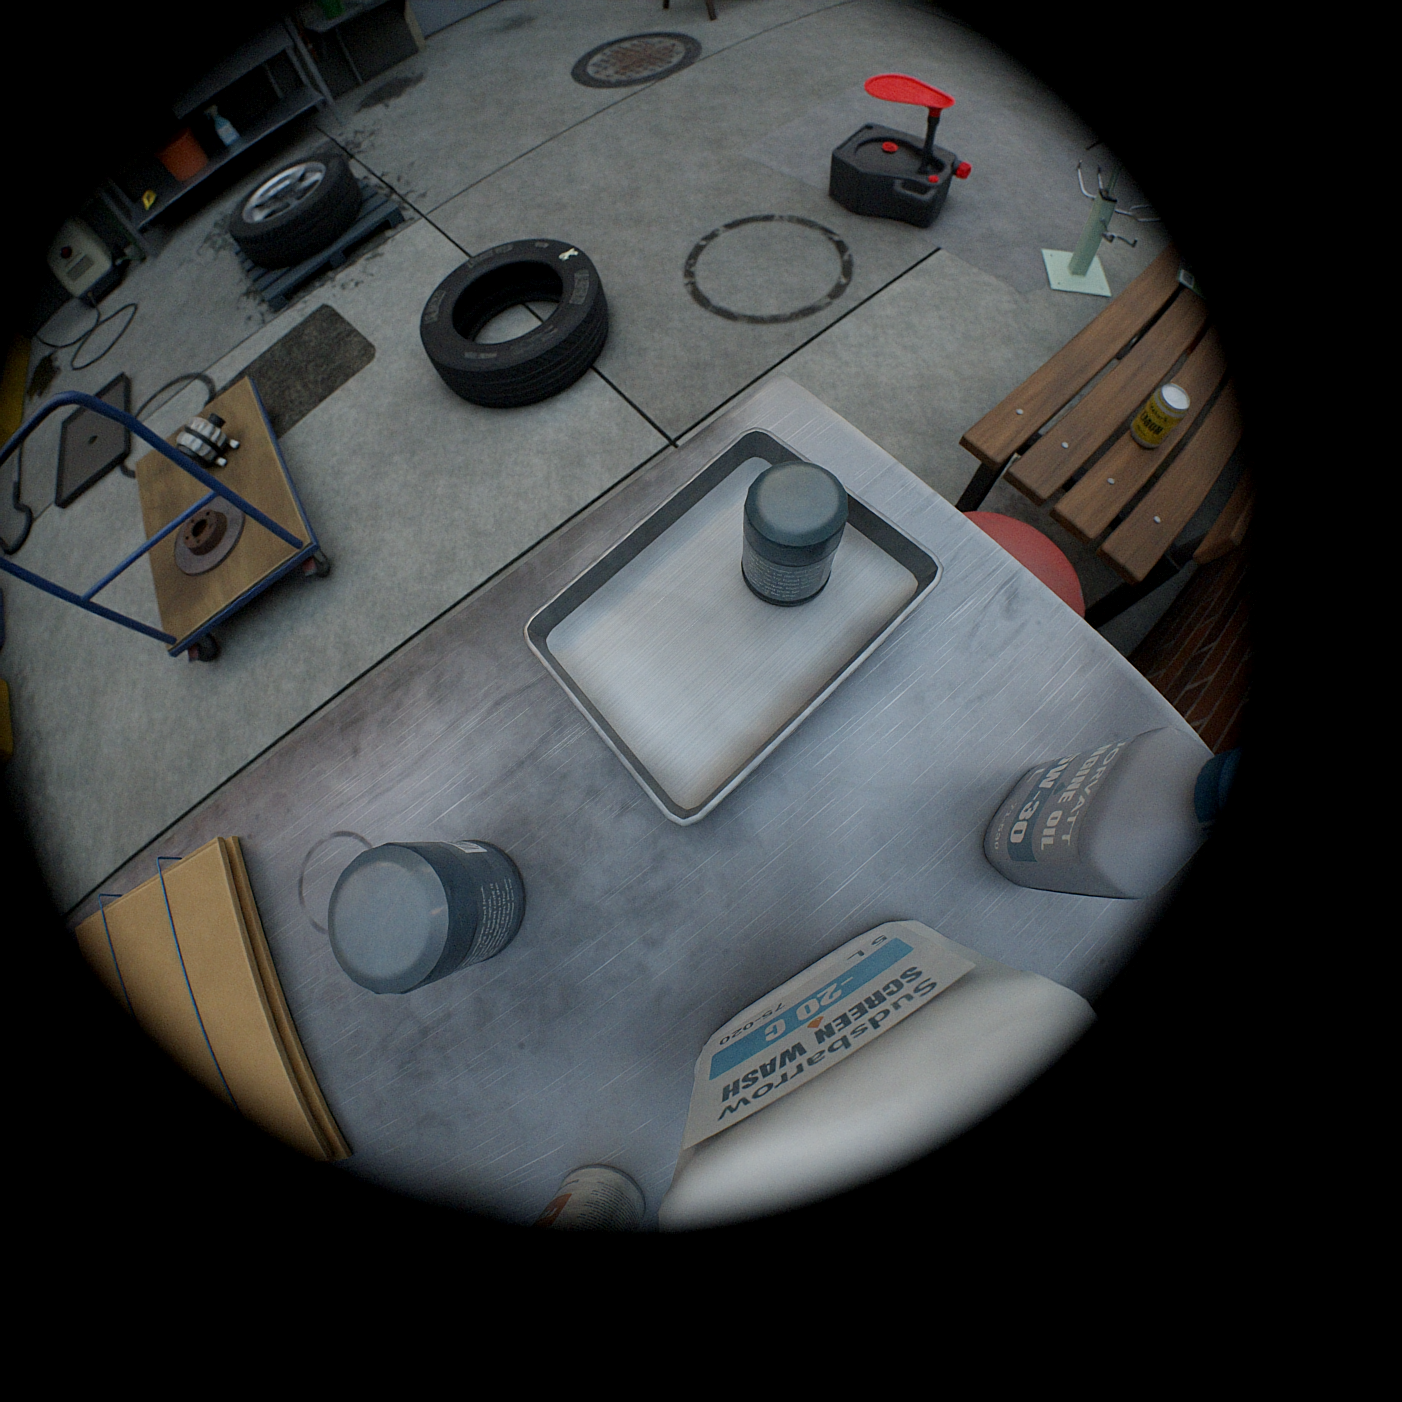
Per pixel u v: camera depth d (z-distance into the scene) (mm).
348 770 518
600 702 492
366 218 2409
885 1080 183
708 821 441
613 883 436
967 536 490
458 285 1856
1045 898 368
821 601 490
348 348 2142
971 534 490
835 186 1899
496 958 428
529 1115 376
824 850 416
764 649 483
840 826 420
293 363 2184
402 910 326
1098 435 929
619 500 579
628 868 438
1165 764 242
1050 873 304
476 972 427
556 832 460
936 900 385
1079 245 1535
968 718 431
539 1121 373
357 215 2441
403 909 327
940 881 390
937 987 225
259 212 2402
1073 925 355
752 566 461
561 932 428
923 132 2042
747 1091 239
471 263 1886
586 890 438
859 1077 192
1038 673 432
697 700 477
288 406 2077
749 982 389
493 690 522
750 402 596
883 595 481
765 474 417
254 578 1542
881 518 472
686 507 543
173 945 448
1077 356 1002
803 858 416
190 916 457
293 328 2290
